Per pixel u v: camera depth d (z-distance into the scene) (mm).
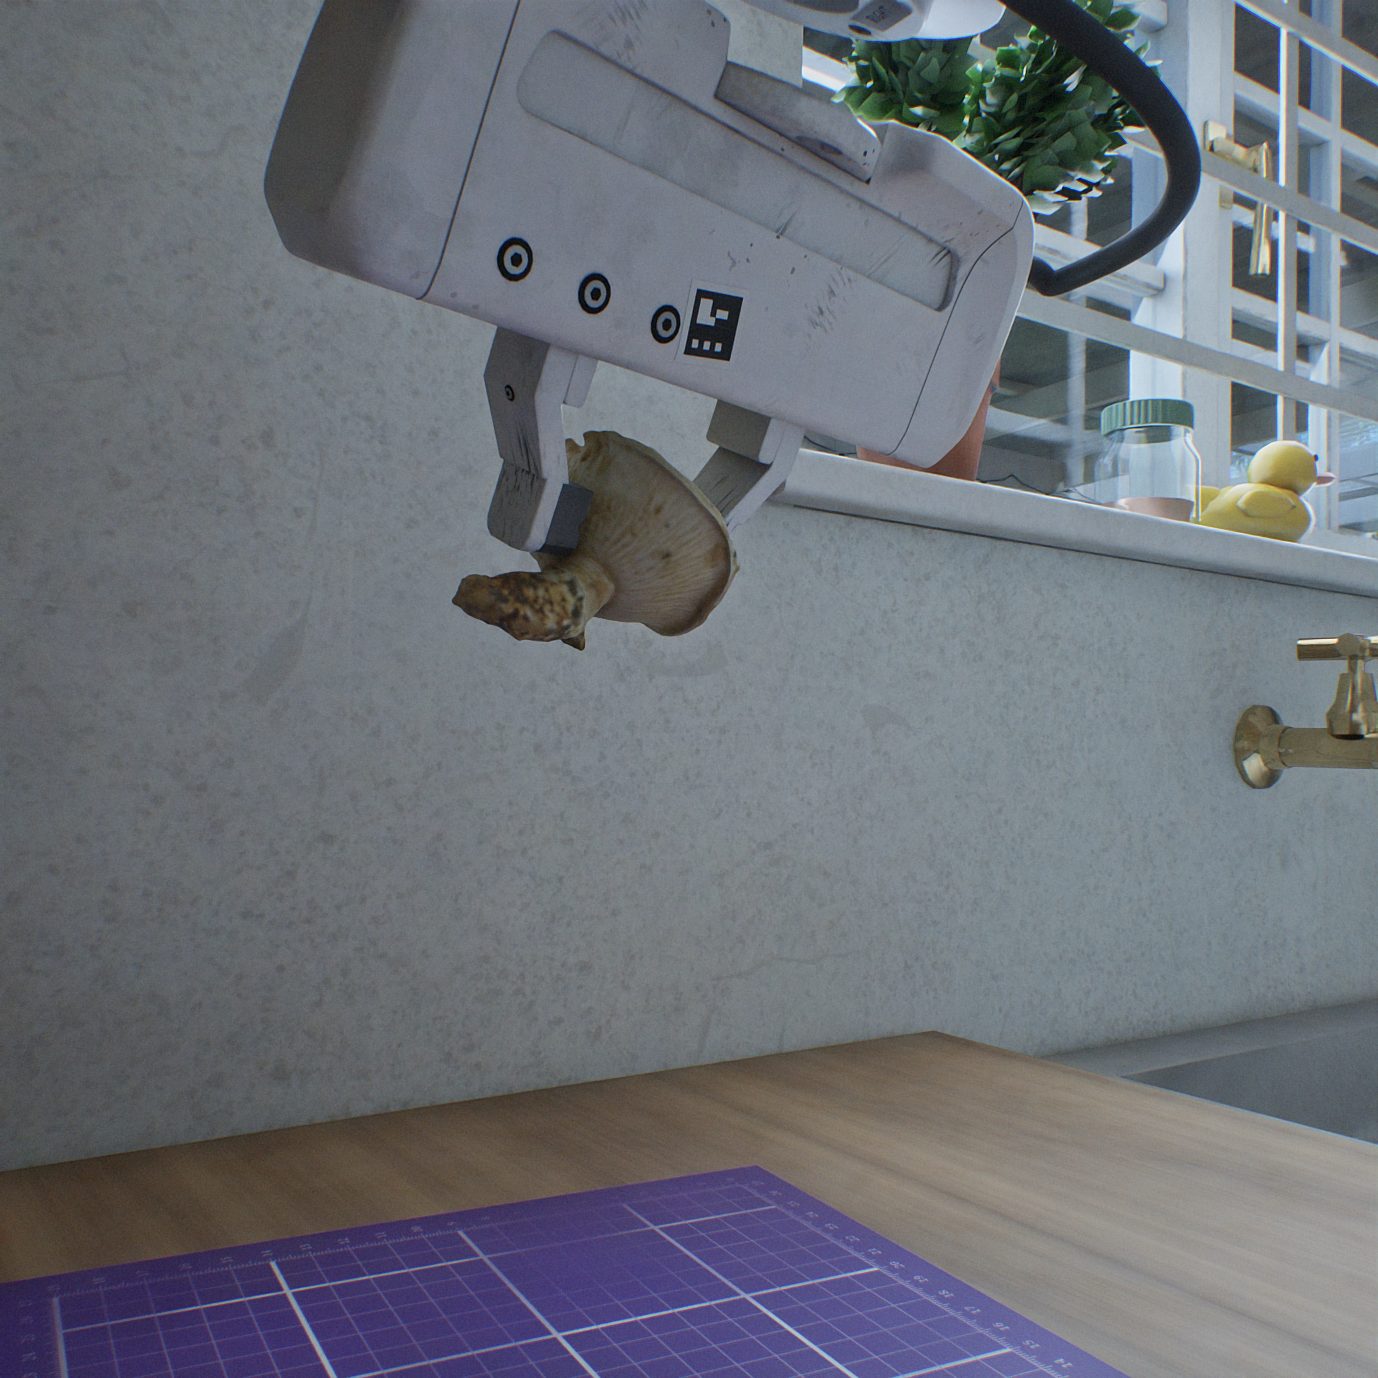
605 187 264
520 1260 341
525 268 259
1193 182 303
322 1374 278
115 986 436
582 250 266
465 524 512
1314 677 861
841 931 620
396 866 493
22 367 424
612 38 252
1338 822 874
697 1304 316
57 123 431
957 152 310
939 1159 441
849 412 336
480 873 513
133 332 443
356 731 485
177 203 453
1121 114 673
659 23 257
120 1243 354
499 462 521
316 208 236
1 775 418
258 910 463
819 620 616
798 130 277
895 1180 419
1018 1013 690
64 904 428
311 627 476
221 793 457
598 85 257
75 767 430
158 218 449
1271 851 828
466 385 514
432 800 502
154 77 449
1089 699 729
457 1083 506
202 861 453
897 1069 564
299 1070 471
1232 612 809
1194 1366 297
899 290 334
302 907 472
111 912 436
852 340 326
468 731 511
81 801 431
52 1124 424
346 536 485
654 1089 522
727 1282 330
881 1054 591
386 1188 401
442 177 241
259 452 467
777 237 298
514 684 523
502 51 239
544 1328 302
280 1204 386
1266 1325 319
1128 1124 489
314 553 478
